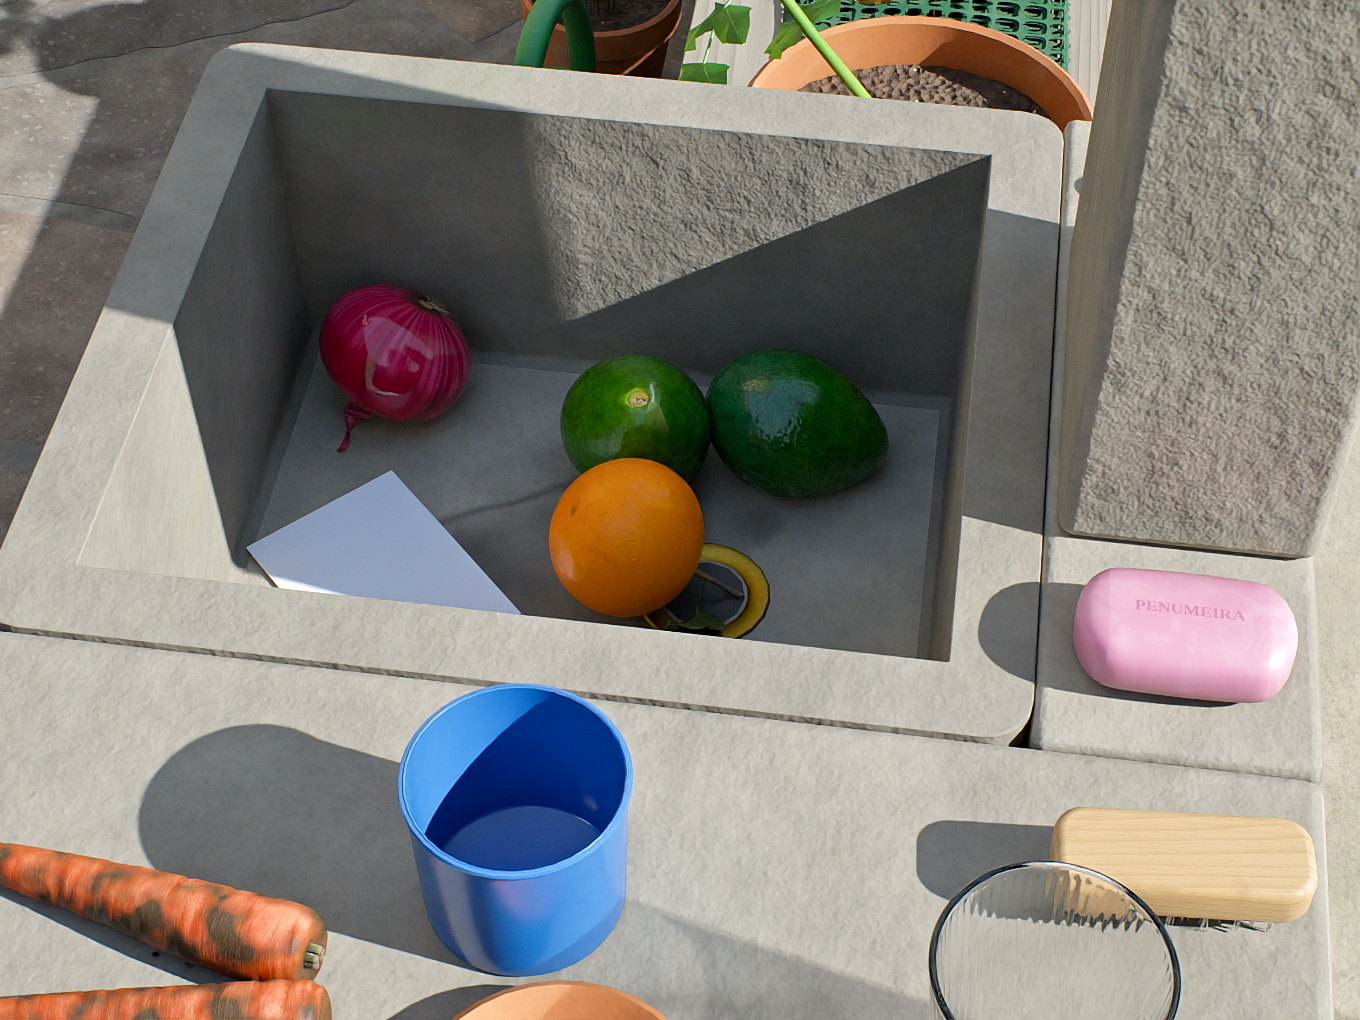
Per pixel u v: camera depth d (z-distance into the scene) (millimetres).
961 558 997
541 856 900
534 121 1191
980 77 1585
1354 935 1337
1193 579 955
